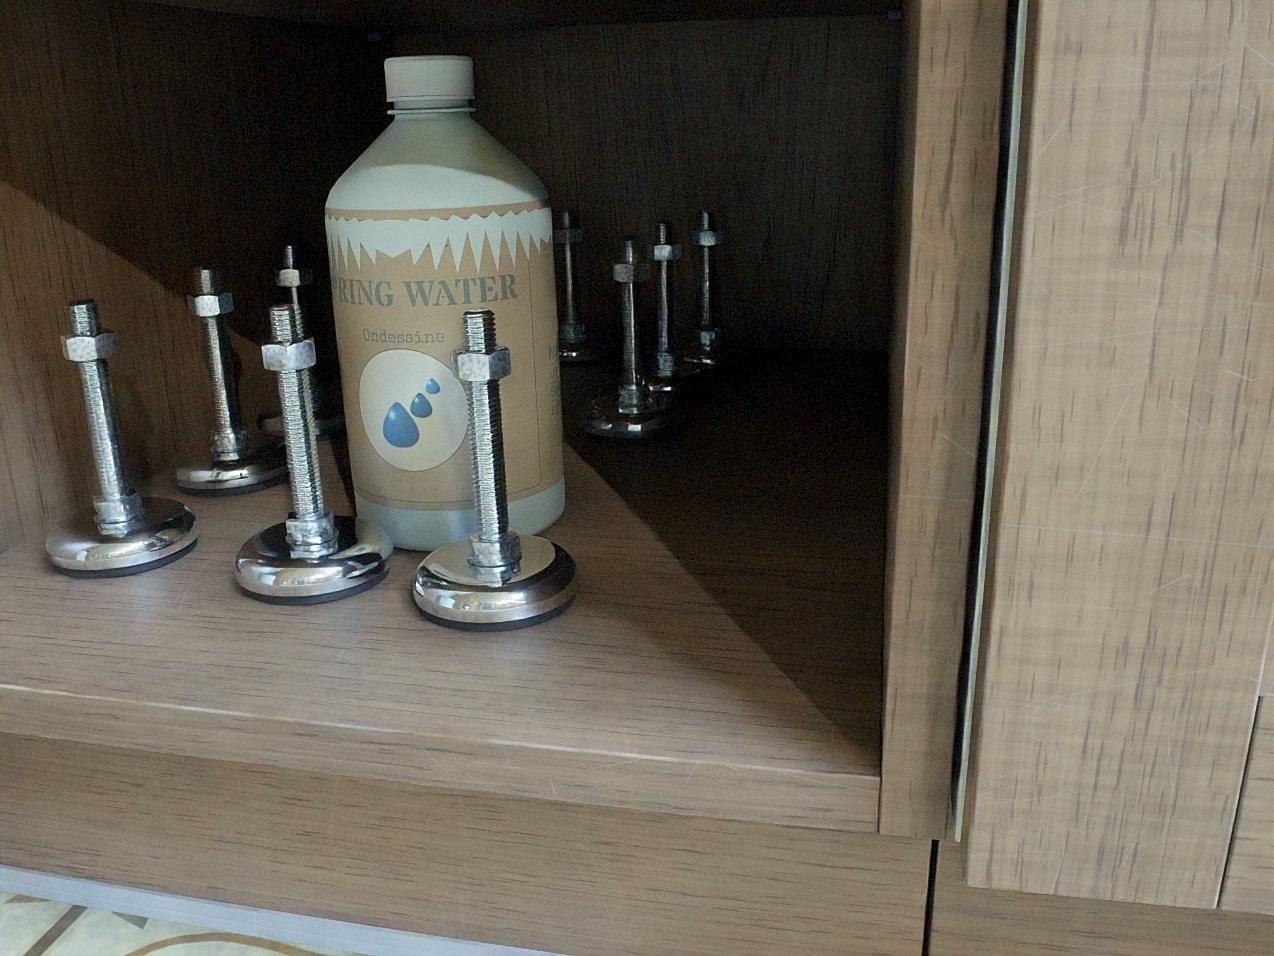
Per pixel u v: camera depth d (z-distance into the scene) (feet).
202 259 1.896
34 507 1.531
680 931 1.212
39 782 1.354
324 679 1.119
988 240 0.775
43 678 1.128
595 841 1.197
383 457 1.404
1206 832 0.813
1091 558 0.766
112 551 1.369
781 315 2.603
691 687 1.088
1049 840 0.843
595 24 2.453
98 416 1.390
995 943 1.132
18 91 1.456
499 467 1.237
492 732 1.016
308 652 1.177
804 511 1.558
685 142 2.522
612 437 1.890
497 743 1.003
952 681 0.888
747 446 1.865
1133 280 0.702
